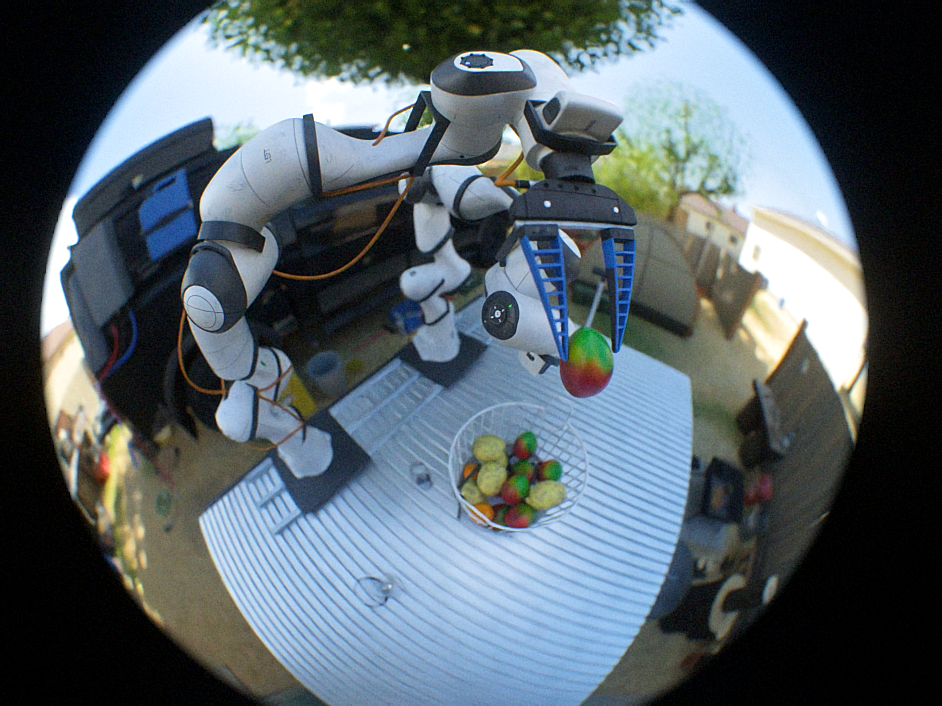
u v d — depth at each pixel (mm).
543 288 209
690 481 1000
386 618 301
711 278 3171
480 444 570
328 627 240
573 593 330
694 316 2028
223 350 281
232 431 326
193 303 162
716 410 1377
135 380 524
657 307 2361
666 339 2275
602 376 209
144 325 564
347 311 1973
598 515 507
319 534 475
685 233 3211
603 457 644
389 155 251
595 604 289
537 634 250
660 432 671
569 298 2957
